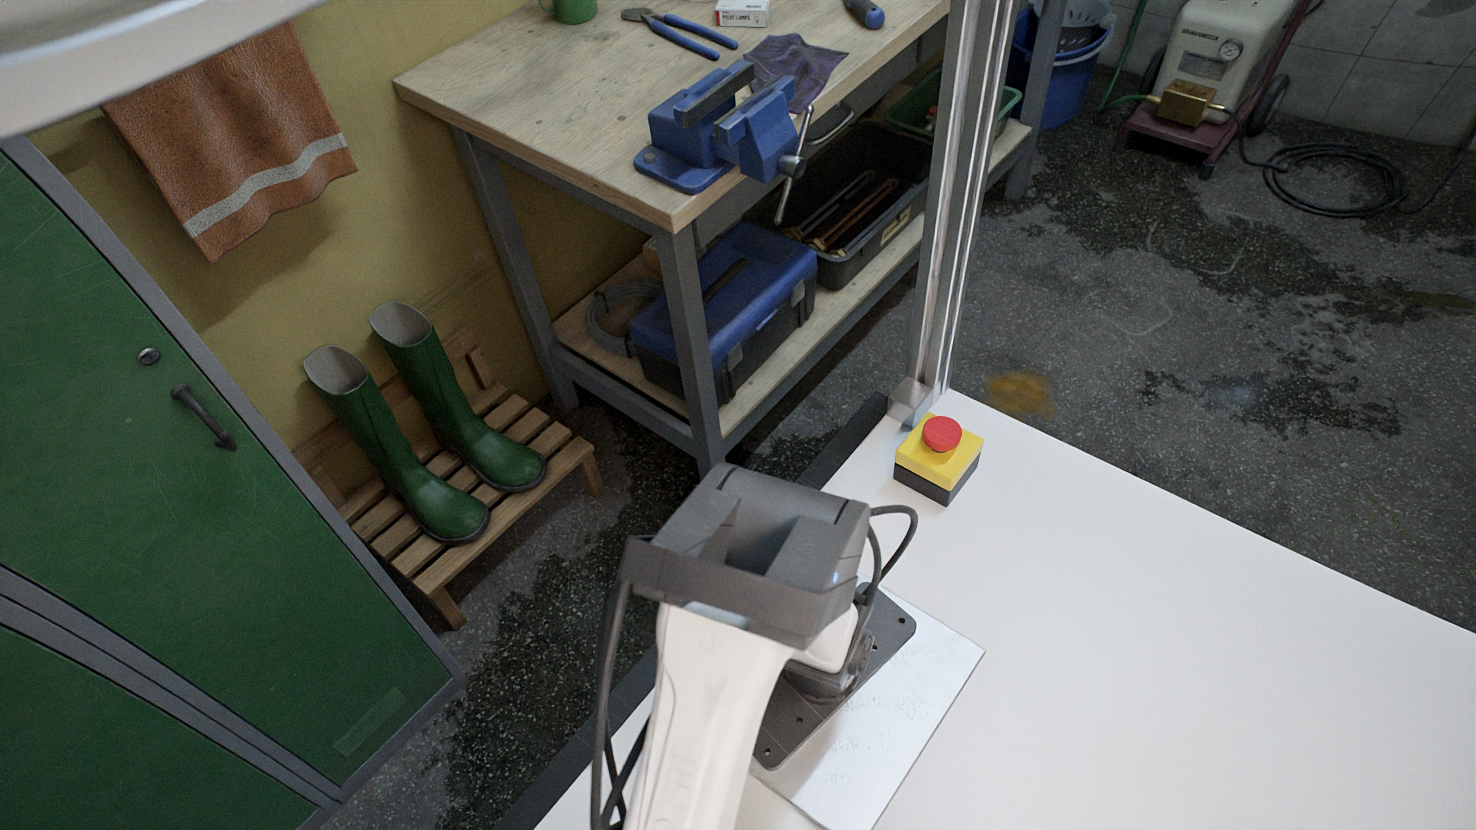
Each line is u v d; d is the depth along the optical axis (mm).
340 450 1808
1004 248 2453
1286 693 797
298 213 1499
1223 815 738
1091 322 2249
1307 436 1979
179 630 1153
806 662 677
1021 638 847
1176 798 748
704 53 1474
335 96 1456
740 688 415
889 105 2508
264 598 1238
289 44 1278
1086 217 2507
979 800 758
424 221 1706
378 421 1632
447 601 1758
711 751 422
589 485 1981
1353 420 1997
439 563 1734
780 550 436
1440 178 2482
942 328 932
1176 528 909
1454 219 2377
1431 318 2169
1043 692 813
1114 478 954
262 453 1124
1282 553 883
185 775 1282
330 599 1339
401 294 1744
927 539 923
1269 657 818
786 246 1881
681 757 425
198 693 1227
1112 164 2650
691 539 438
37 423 907
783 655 423
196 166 1254
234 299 1482
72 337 892
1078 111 2829
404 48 1511
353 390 1561
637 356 1958
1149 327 2223
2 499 920
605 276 2205
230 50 1221
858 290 2038
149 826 1280
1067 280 2353
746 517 476
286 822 1508
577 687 1736
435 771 1654
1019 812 750
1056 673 823
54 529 970
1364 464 1923
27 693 1045
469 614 1857
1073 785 760
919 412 1007
